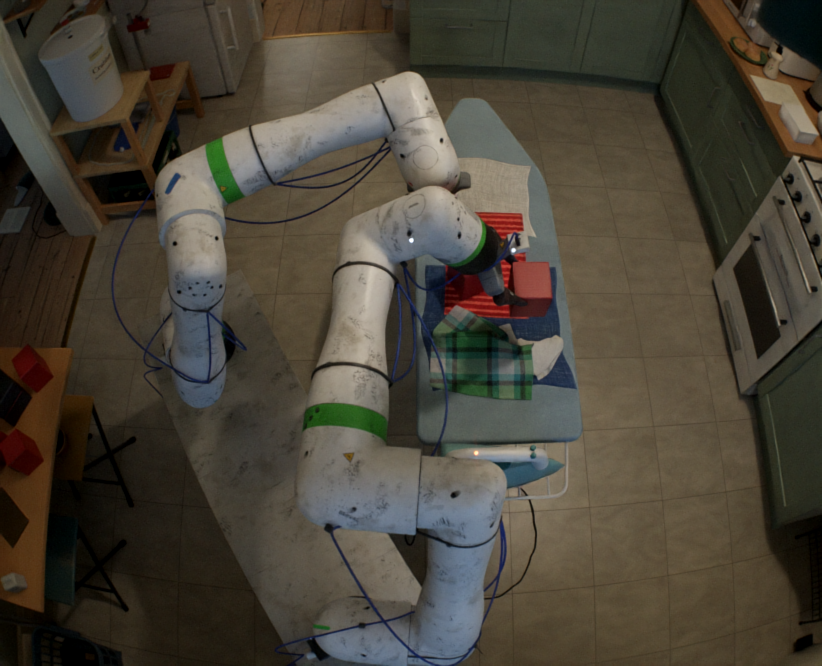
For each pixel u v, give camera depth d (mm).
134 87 2165
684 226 2699
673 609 1891
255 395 1461
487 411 1341
